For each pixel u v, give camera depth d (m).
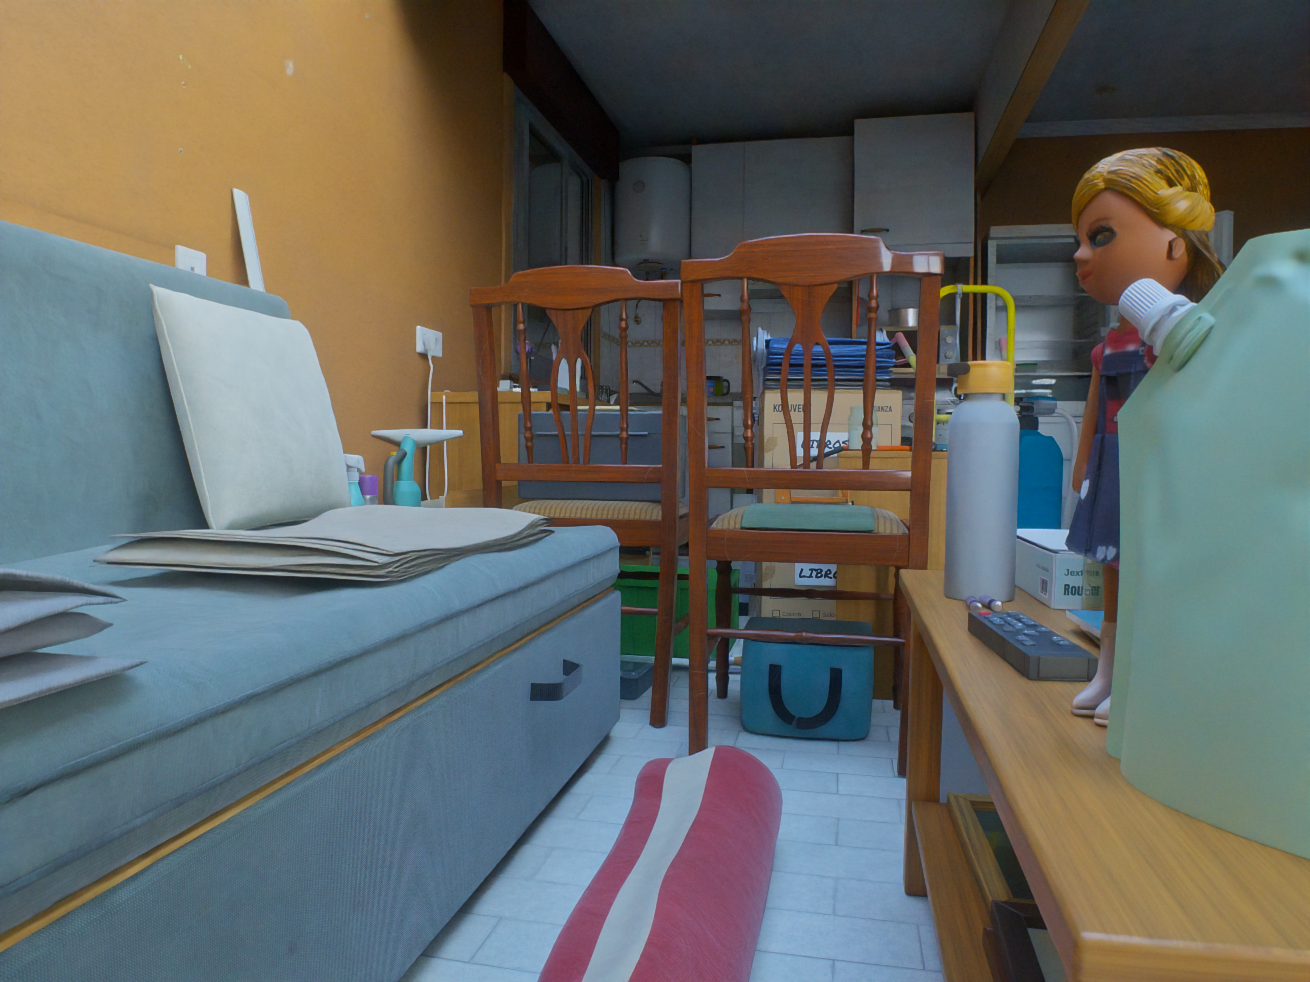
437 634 0.936
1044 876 0.321
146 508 1.427
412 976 0.936
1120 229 0.473
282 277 2.118
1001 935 0.721
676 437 1.809
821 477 1.567
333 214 2.325
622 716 1.892
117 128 1.609
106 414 1.335
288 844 0.684
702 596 1.635
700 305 1.579
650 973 0.733
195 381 1.390
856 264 1.487
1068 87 4.302
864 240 1.483
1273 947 0.264
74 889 0.498
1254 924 0.278
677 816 1.114
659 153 5.097
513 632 1.163
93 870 0.502
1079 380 4.694
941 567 1.990
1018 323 4.787
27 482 1.191
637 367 5.390
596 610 1.557
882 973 0.949
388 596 0.872
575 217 4.765
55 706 0.489
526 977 0.939
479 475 2.799
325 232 2.291
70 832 0.480
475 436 2.796
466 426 2.801
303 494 1.557
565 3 3.567
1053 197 4.833
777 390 2.559
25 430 1.193
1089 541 0.497
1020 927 0.731
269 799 0.673
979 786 1.321
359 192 2.448
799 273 1.504
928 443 1.531
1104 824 0.358
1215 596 0.362
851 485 1.559
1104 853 0.332
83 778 0.489
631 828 1.101
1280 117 4.526
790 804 1.420
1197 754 0.363
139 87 1.657
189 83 1.788
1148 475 0.416
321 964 0.729
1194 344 0.393
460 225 3.104
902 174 4.435
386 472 2.248
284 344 1.594
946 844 0.981
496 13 3.368
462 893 1.012
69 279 1.282
